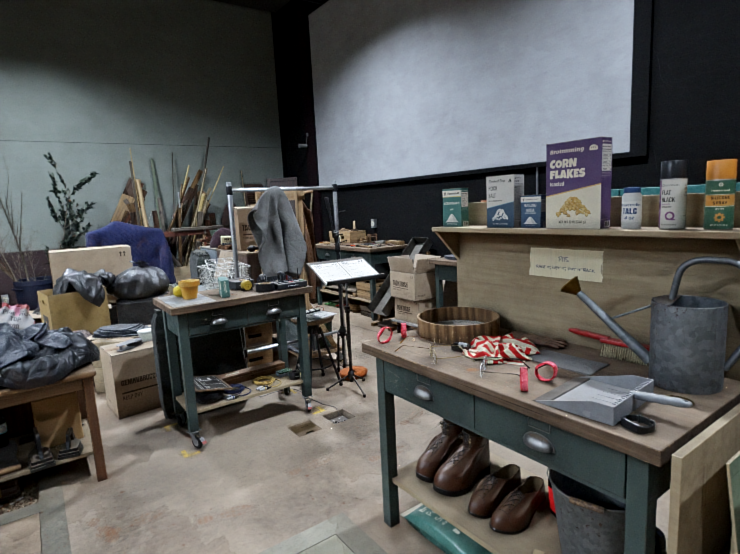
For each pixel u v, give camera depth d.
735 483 0.947
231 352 3.327
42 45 6.018
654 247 1.509
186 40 6.996
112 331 3.791
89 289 3.989
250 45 7.552
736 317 1.355
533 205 1.728
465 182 4.911
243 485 2.377
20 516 2.220
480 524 1.679
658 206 1.484
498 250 2.012
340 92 6.479
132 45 6.598
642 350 1.428
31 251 5.625
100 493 2.372
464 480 1.849
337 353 3.901
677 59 3.236
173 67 6.928
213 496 2.298
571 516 1.392
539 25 3.991
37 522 2.169
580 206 1.577
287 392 3.471
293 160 7.884
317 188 3.778
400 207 5.806
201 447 2.783
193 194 6.918
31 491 2.459
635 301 1.579
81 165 6.380
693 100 3.191
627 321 1.608
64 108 6.212
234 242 3.424
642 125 3.431
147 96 6.765
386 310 5.063
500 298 2.036
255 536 2.002
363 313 5.865
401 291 4.787
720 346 1.275
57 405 2.564
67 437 2.447
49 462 2.362
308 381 3.170
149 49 6.725
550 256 1.814
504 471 1.878
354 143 6.365
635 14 3.375
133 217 6.259
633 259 1.566
